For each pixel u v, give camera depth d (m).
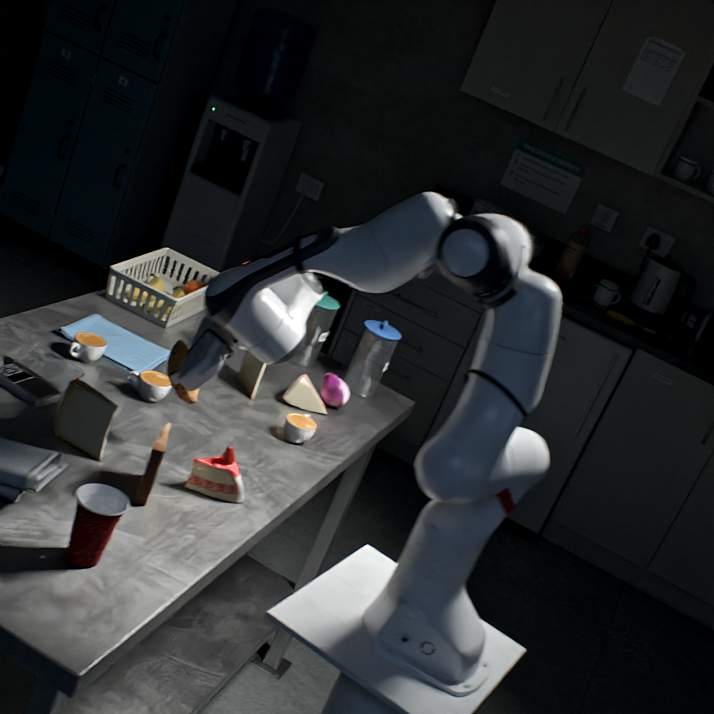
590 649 3.619
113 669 2.335
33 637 1.453
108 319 2.449
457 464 1.561
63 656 1.441
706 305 4.319
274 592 2.804
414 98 4.563
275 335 1.746
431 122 4.560
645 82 3.912
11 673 2.215
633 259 4.383
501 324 1.578
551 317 1.575
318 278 4.507
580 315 3.883
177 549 1.754
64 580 1.581
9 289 4.454
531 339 1.569
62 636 1.475
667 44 3.856
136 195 4.747
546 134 4.398
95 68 4.570
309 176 4.803
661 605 4.089
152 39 4.443
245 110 4.468
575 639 3.641
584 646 3.622
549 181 4.430
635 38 3.891
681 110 3.889
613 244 4.399
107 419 1.877
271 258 1.701
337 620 1.747
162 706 2.290
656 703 3.474
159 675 2.370
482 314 4.078
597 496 4.051
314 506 3.790
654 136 3.942
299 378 2.373
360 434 2.399
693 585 3.993
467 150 4.531
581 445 3.997
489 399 1.591
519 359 1.575
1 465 1.671
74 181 4.731
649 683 3.566
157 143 4.697
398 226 1.624
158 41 4.436
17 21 5.181
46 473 1.699
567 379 3.960
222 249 4.632
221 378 2.392
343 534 3.693
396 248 1.628
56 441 1.910
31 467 1.682
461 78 4.473
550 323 1.576
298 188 4.834
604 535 4.075
